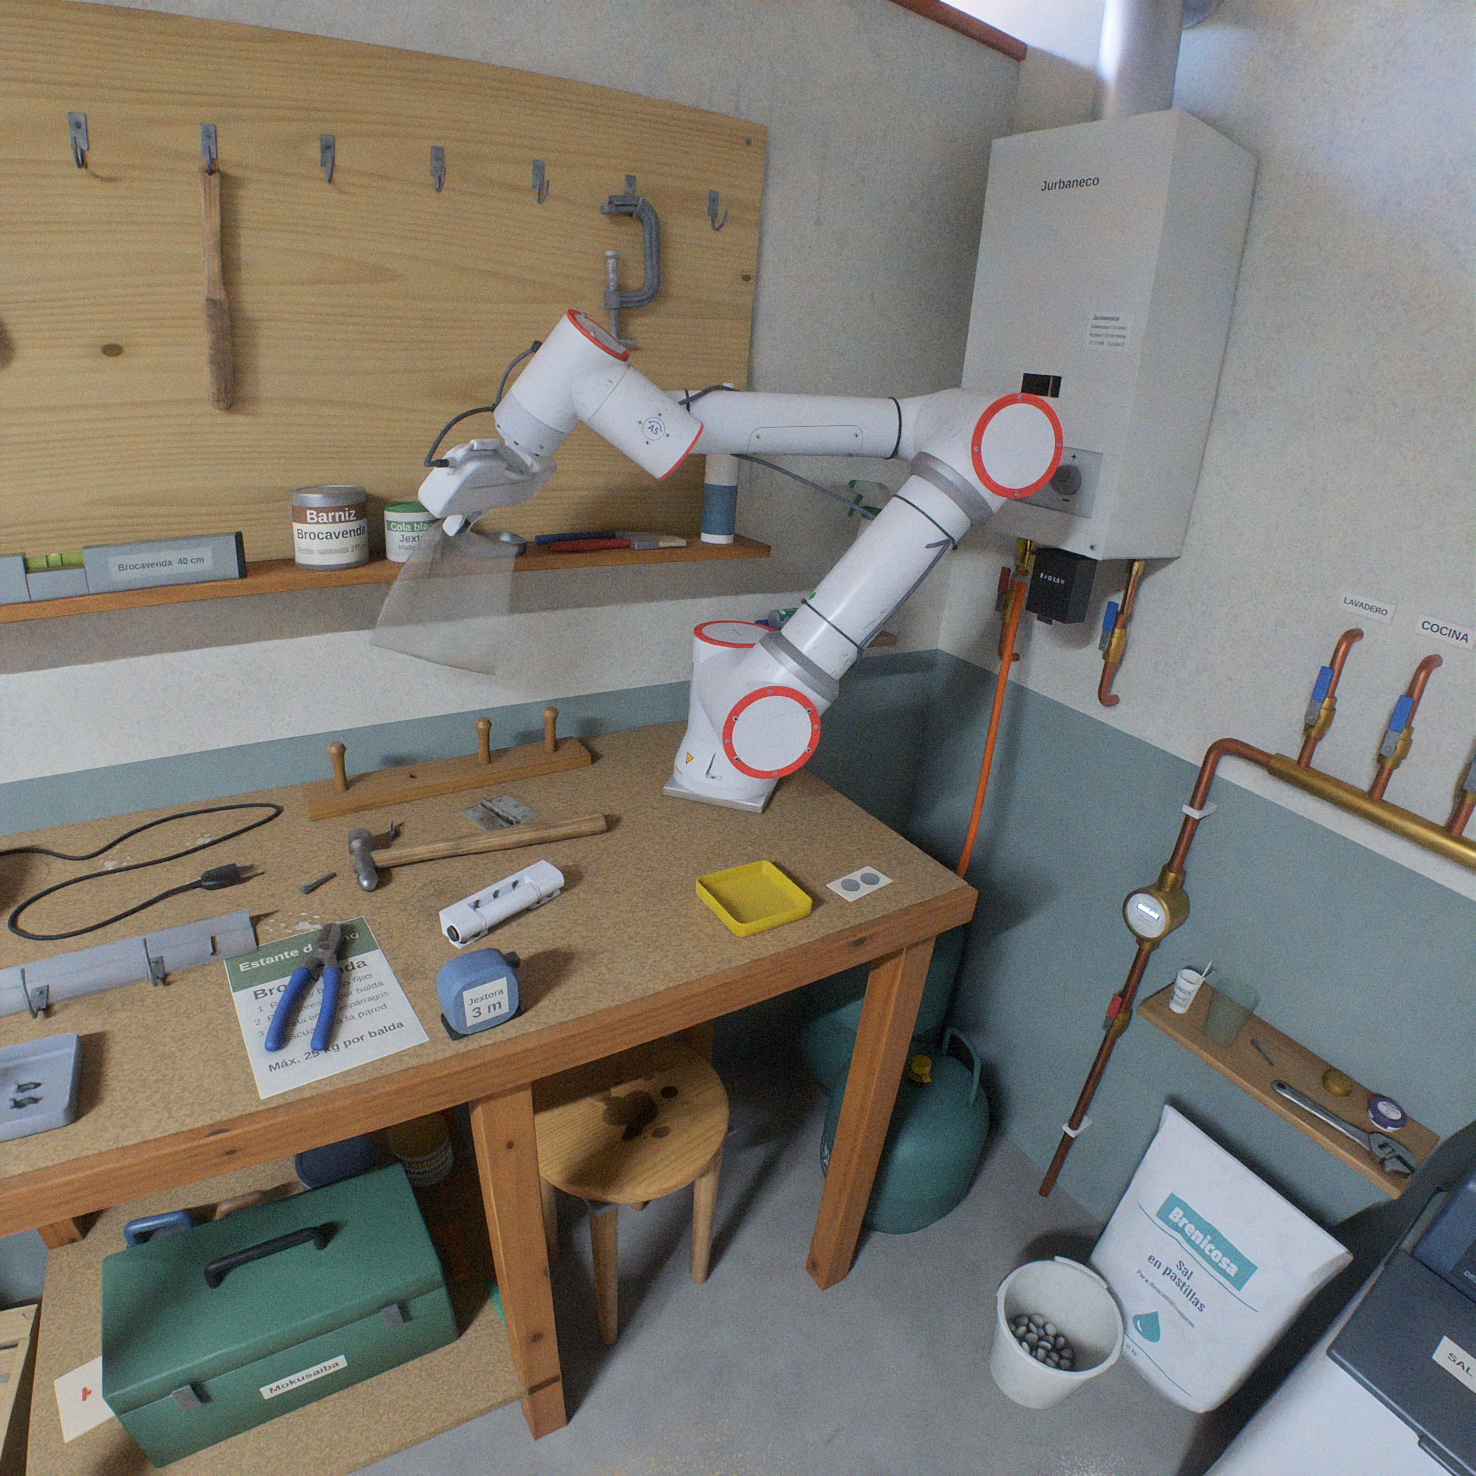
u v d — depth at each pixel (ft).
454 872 3.051
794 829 3.564
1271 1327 3.245
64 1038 1.988
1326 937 3.490
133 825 3.100
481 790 3.655
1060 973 4.948
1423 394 2.788
